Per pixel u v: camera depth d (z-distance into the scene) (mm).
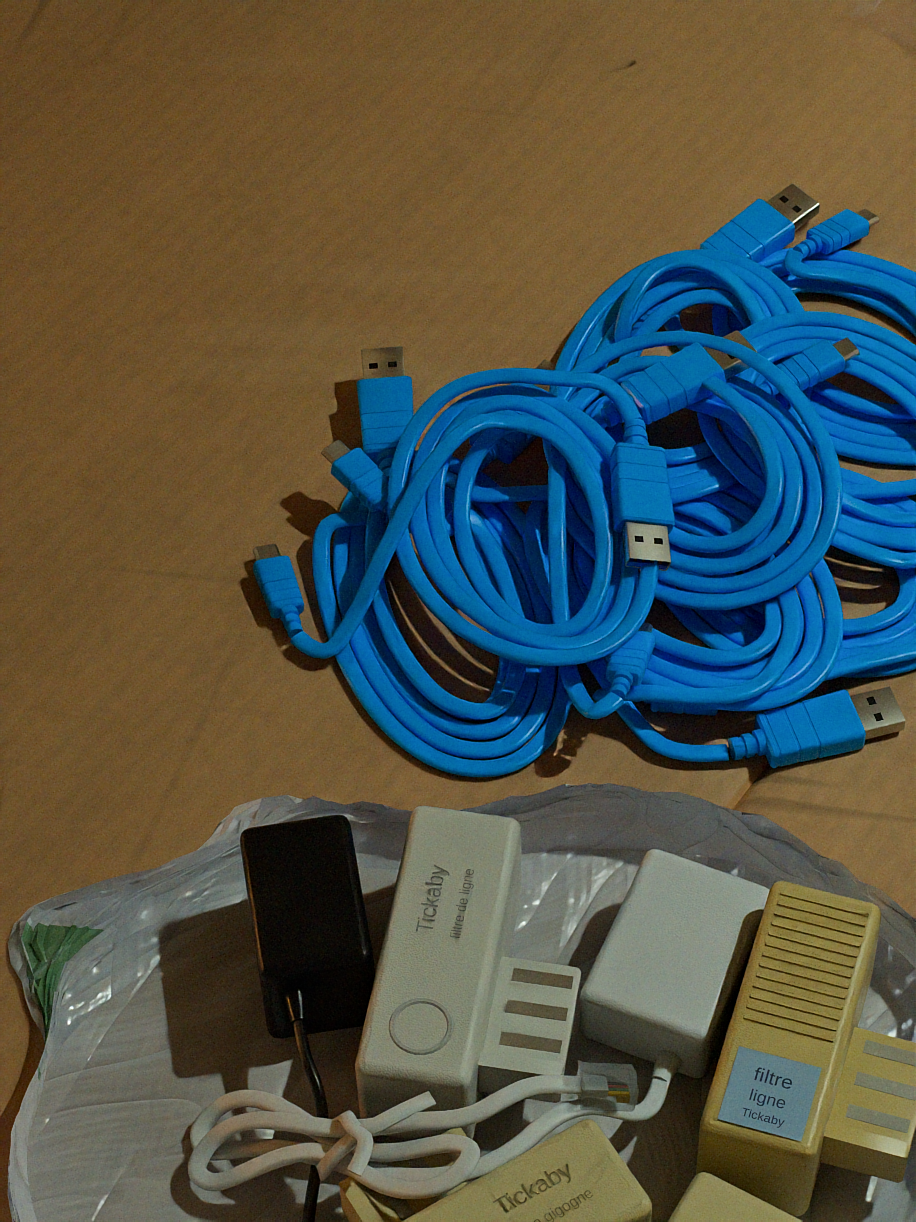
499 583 852
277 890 759
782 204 932
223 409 900
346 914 755
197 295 927
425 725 827
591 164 956
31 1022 779
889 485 867
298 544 869
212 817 815
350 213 946
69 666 845
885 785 816
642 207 944
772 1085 724
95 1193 749
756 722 822
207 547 869
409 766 823
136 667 845
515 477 882
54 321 922
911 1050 745
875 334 889
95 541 871
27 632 853
